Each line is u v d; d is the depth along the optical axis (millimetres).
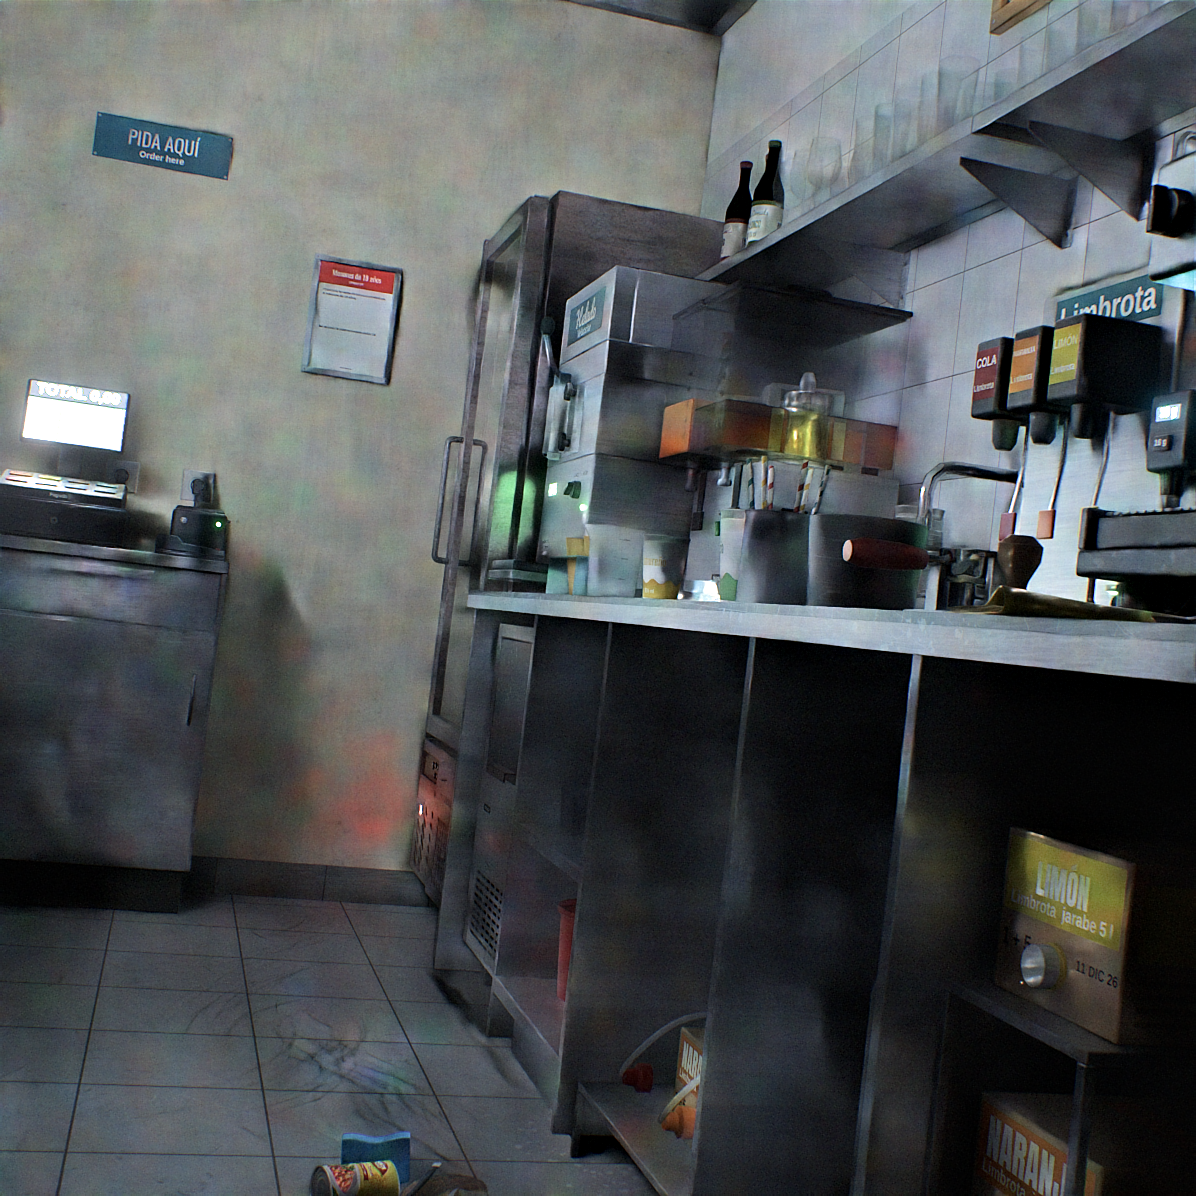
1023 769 1430
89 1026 2751
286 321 4098
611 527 3155
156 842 3668
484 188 4242
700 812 2446
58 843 3609
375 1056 2775
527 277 3634
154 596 3681
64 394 3850
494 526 3614
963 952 1413
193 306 4034
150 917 3678
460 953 3501
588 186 4321
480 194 4239
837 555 1694
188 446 4032
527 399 3641
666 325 3185
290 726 4104
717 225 3730
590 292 3343
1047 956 1290
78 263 3957
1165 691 1470
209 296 4045
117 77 3981
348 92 4141
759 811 1809
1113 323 1844
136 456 3996
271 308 4088
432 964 3540
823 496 2815
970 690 1415
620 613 2297
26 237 3923
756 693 1808
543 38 4285
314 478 4119
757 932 1809
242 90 4066
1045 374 1926
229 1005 2996
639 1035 2420
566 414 3314
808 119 3667
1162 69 2069
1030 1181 1302
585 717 2934
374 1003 3138
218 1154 2211
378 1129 2395
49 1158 2122
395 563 4179
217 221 4050
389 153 4171
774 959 1815
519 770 2901
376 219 4162
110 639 3639
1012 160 2507
